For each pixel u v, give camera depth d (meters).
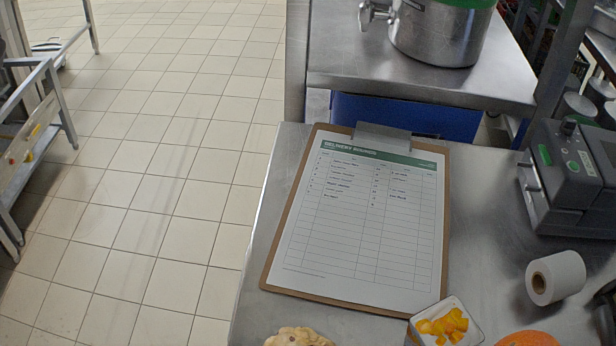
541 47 2.187
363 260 0.538
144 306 1.366
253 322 0.474
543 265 0.480
